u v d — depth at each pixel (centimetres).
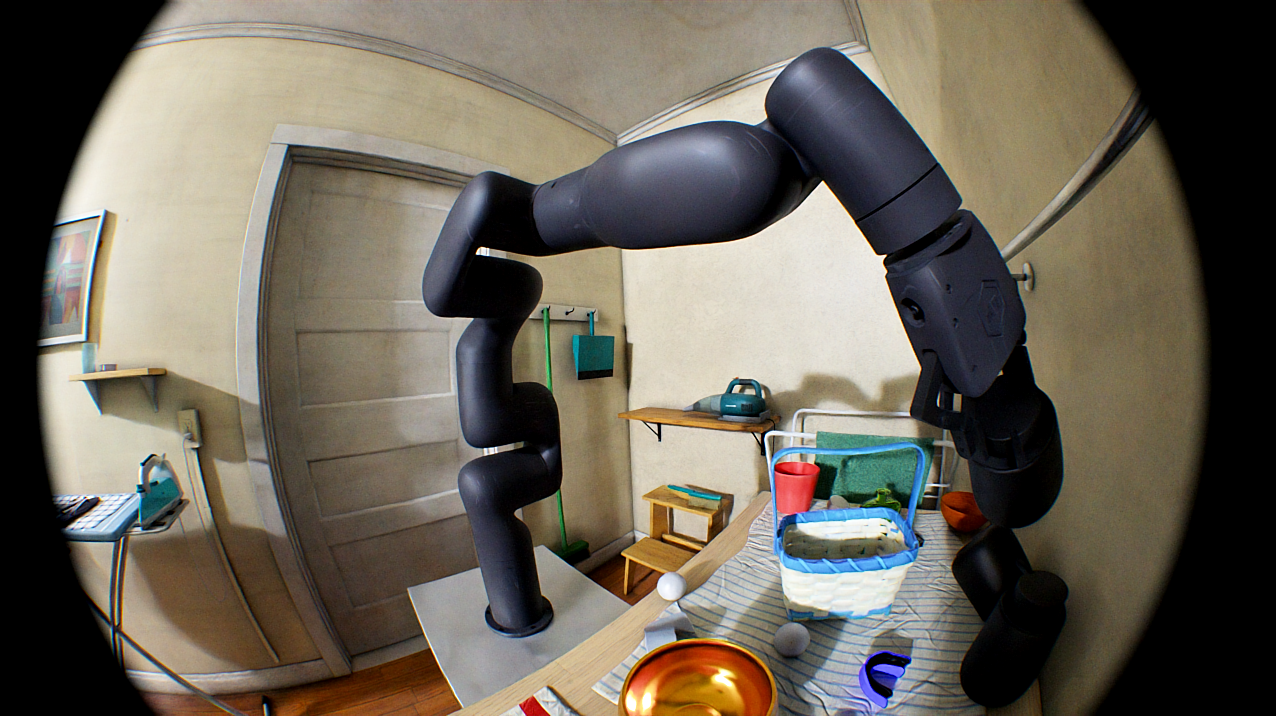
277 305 76.2
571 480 164.4
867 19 62.7
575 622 48.1
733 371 152.4
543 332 154.1
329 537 85.2
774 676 24.9
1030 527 22.2
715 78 131.5
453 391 129.3
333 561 84.4
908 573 35.0
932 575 32.2
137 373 25.5
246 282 61.3
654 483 187.0
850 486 73.9
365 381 102.9
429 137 107.0
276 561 61.9
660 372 180.8
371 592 93.7
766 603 37.9
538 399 50.5
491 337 44.6
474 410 43.7
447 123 111.8
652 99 151.2
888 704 15.8
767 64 116.1
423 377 120.5
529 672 35.8
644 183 18.5
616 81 135.8
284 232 75.2
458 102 113.8
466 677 32.8
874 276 107.5
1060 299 19.0
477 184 28.5
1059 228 16.1
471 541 131.1
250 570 54.0
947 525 42.8
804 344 129.4
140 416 29.1
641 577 162.6
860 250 110.1
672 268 171.8
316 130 70.3
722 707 20.1
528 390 50.4
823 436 79.5
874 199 15.0
